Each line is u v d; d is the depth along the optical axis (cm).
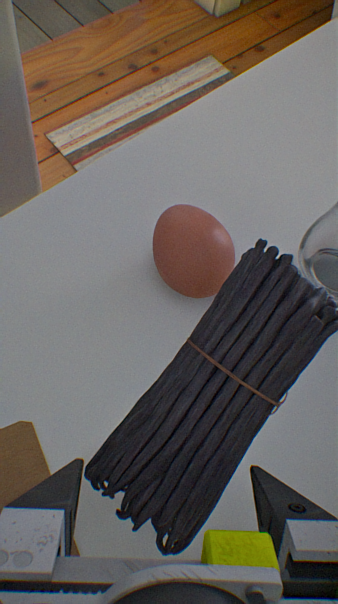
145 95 150.1
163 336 37.9
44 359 36.0
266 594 15.8
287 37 171.1
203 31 167.3
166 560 17.7
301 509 21.5
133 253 40.8
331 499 34.0
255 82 51.5
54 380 35.5
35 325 37.1
